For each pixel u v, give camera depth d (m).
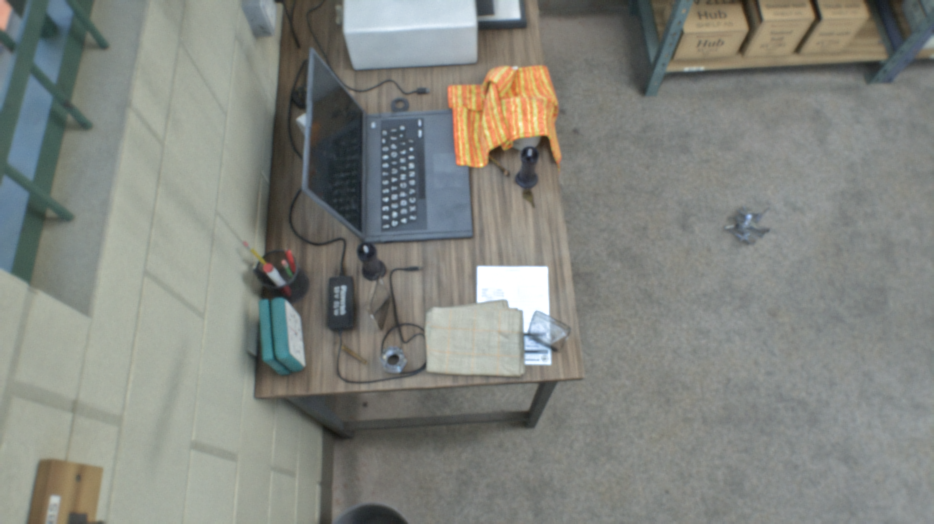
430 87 1.518
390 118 1.467
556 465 1.902
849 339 2.037
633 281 2.124
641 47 2.501
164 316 0.899
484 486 1.882
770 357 2.019
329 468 1.852
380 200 1.385
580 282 2.126
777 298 2.094
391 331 1.287
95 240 0.764
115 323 0.774
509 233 1.367
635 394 1.980
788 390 1.978
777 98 2.399
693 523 1.835
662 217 2.214
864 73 2.438
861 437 1.920
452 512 1.856
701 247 2.168
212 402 1.047
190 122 1.027
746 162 2.294
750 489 1.868
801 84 2.422
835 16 2.137
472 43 1.471
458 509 1.859
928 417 1.940
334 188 1.249
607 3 2.564
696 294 2.103
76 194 0.788
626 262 2.151
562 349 1.268
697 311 2.081
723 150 2.315
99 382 0.733
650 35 2.368
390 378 1.246
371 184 1.400
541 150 1.446
